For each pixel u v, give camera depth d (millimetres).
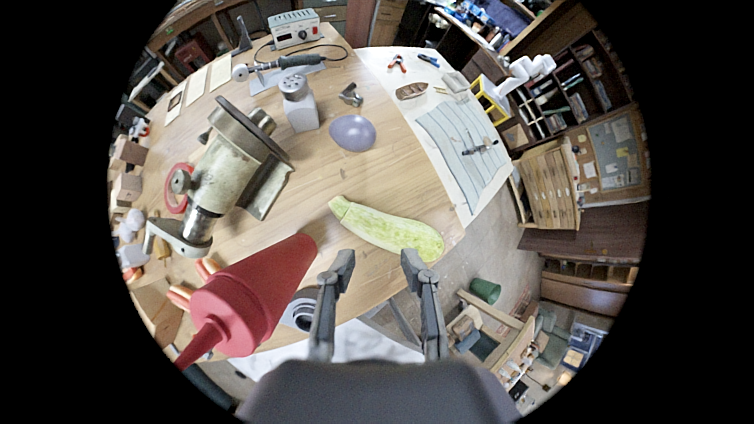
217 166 93
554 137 944
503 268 1294
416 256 89
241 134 93
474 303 839
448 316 1010
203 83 161
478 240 1236
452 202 293
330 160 224
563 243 839
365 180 233
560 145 709
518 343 321
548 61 438
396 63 334
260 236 174
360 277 202
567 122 771
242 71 152
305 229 196
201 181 82
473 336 749
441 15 924
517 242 1442
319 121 230
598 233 471
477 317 890
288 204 195
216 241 146
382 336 302
